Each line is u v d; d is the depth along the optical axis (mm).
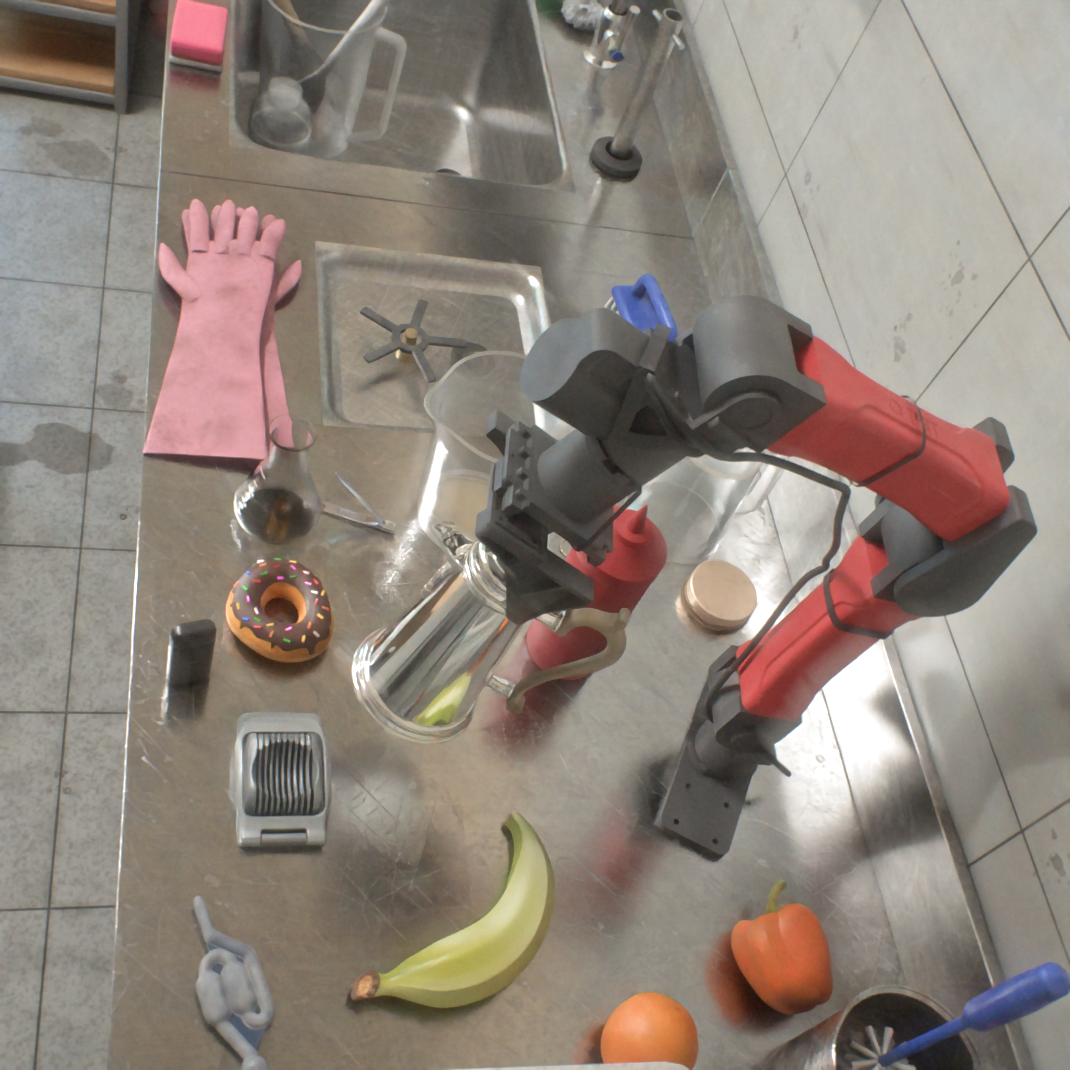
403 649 966
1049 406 1009
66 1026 1654
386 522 1257
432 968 982
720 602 1297
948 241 1149
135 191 2569
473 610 912
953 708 1108
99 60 2672
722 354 741
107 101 2660
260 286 1364
